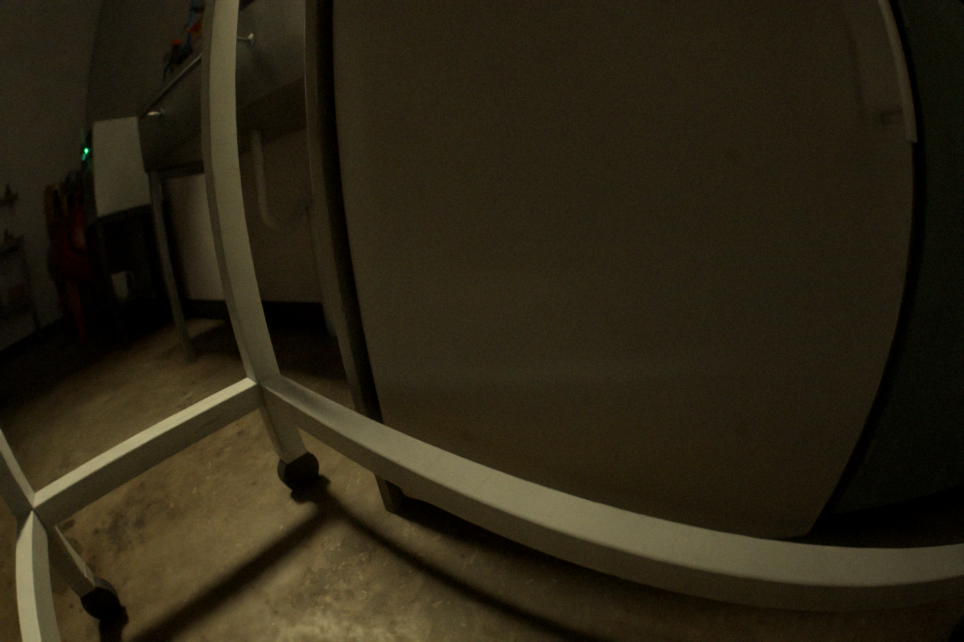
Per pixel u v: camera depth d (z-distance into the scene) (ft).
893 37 0.273
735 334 0.841
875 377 0.689
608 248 0.890
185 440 1.148
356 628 1.012
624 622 0.976
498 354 1.101
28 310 4.685
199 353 3.625
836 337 0.722
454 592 1.187
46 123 4.018
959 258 0.427
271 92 1.792
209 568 1.144
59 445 1.669
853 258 0.640
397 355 1.234
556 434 1.133
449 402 1.229
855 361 0.711
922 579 0.218
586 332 0.987
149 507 1.398
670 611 0.969
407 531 1.491
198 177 4.065
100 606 0.616
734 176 0.715
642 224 0.840
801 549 0.498
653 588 1.084
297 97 2.042
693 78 0.665
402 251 1.089
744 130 0.665
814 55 0.499
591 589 1.140
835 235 0.648
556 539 0.740
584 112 0.789
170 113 2.110
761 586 0.483
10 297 3.709
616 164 0.811
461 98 0.871
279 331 4.135
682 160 0.751
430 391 1.240
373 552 1.372
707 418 0.944
